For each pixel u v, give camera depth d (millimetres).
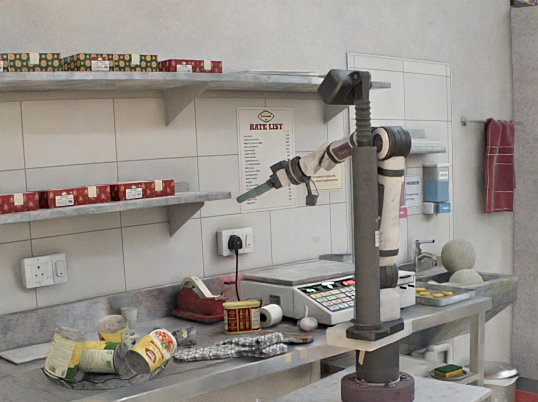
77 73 1885
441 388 1866
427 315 2356
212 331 2253
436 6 3194
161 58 2339
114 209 2071
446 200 3287
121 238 2346
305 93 2764
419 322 2331
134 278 2400
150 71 2080
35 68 1850
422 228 3325
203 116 2476
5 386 1781
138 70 2053
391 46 3036
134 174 2340
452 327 3027
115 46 2224
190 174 2480
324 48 2793
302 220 2842
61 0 2079
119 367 1830
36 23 2042
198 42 2420
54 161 2153
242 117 2581
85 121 2197
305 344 2066
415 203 3266
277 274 2438
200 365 1899
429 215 3345
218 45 2475
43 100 2102
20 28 2013
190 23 2387
